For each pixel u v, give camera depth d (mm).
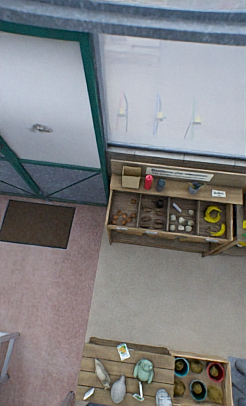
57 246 3072
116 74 1536
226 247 2591
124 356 2247
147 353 2257
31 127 1896
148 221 2393
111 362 2234
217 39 1093
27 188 3021
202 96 1607
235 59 1358
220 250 2740
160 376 2201
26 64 1379
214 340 2745
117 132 2047
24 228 3145
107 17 1096
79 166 2339
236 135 1905
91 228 3146
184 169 1947
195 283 2936
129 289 2910
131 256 3033
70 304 2856
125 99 1711
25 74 1442
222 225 2361
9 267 2989
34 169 2528
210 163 2109
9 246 3070
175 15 1087
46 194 3123
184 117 1797
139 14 1100
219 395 2470
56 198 3186
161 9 1073
